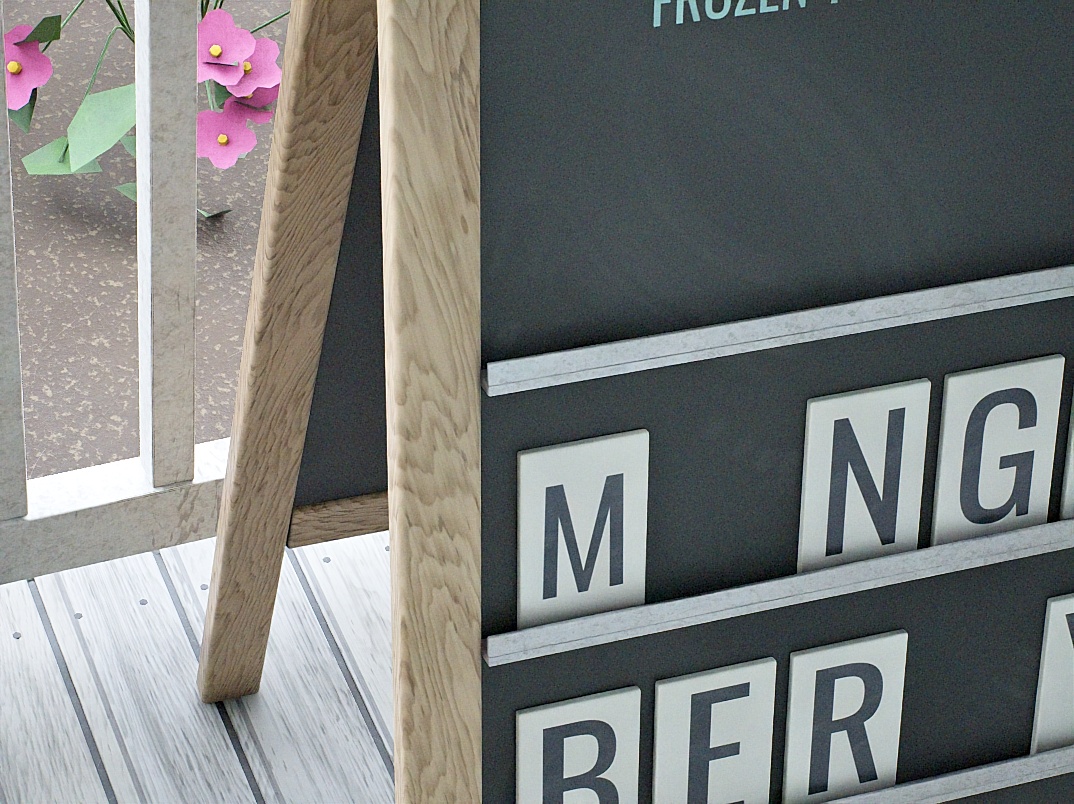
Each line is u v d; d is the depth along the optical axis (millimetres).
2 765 1918
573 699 1446
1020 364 1440
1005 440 1459
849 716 1516
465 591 1376
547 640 1400
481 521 1371
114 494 1918
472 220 1274
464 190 1265
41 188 2399
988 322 1425
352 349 1640
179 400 1877
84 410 2197
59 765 1923
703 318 1360
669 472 1398
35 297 2292
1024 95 1364
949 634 1522
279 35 2601
